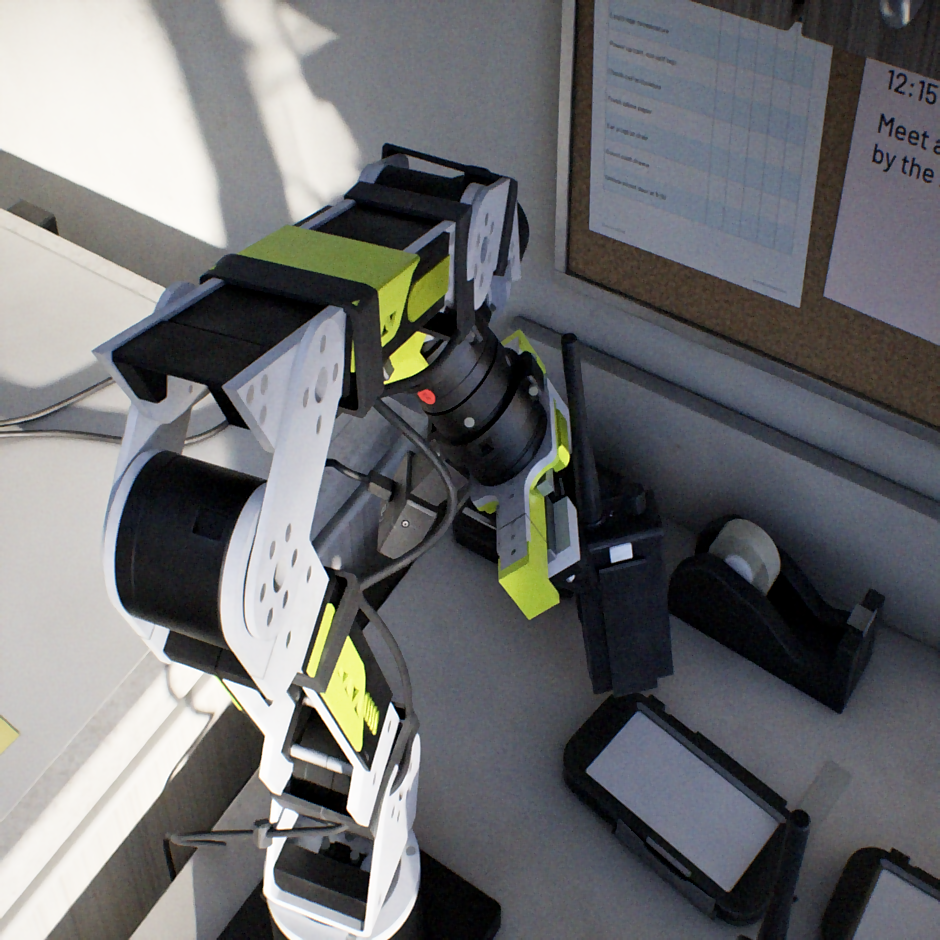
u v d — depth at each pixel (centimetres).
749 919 82.1
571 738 90.6
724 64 84.6
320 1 102.9
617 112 91.1
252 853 87.0
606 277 99.1
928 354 86.7
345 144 109.2
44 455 103.5
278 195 116.9
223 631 49.0
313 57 106.3
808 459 96.2
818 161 84.2
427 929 81.6
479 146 101.2
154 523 48.9
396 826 74.0
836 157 83.4
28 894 82.6
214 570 48.1
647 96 89.1
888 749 91.9
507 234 72.8
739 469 100.0
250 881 85.7
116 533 49.2
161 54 116.3
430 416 76.7
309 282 54.3
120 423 105.9
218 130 117.1
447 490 57.0
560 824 88.4
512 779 90.8
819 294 89.2
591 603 85.3
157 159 124.0
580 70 91.1
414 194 67.6
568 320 105.0
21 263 120.5
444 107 101.2
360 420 105.9
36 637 91.3
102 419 106.2
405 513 80.6
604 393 103.9
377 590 112.5
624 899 84.6
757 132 85.7
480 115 99.7
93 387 108.1
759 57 82.9
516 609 100.8
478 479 79.3
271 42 108.1
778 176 86.4
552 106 95.5
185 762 93.4
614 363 103.5
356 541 106.5
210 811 98.5
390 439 107.3
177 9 112.3
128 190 128.9
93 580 94.8
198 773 95.4
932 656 97.3
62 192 135.4
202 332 49.3
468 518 104.8
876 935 80.7
